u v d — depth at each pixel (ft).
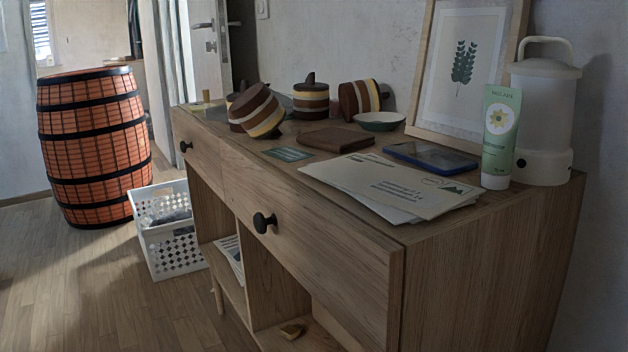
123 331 4.676
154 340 4.538
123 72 7.183
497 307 1.654
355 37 3.226
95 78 6.680
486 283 1.550
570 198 1.739
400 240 1.288
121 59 15.378
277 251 2.115
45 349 4.273
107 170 7.073
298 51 4.119
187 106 4.081
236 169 2.477
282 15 4.275
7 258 6.343
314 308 3.357
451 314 1.486
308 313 3.490
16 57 8.057
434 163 1.904
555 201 1.667
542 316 1.940
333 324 3.114
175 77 10.042
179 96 10.009
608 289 1.751
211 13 4.797
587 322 1.875
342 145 2.185
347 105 2.849
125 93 7.179
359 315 1.472
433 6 2.315
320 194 1.705
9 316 4.818
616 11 1.481
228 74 4.809
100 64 20.267
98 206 7.187
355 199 1.620
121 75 7.154
